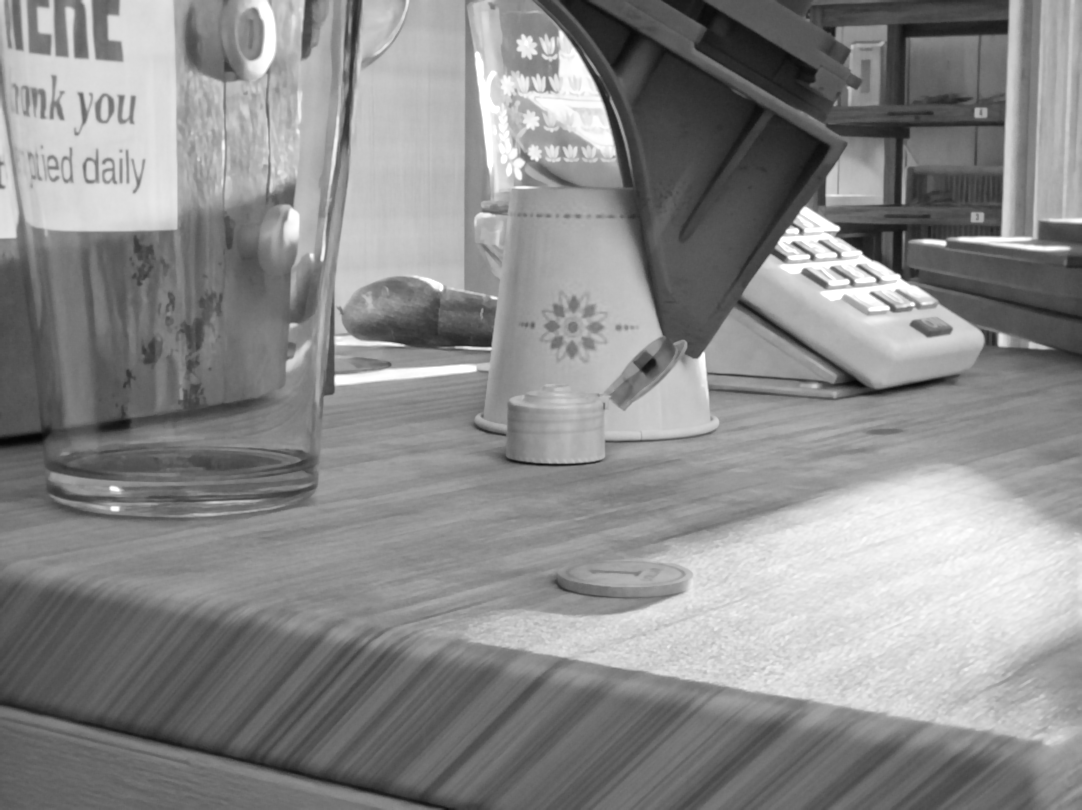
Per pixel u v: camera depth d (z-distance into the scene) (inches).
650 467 21.58
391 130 40.03
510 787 13.29
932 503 19.37
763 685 12.45
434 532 17.61
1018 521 18.40
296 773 14.53
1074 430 24.98
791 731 12.02
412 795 13.82
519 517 18.40
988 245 38.20
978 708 11.95
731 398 28.22
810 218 32.06
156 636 15.09
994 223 183.56
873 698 12.16
